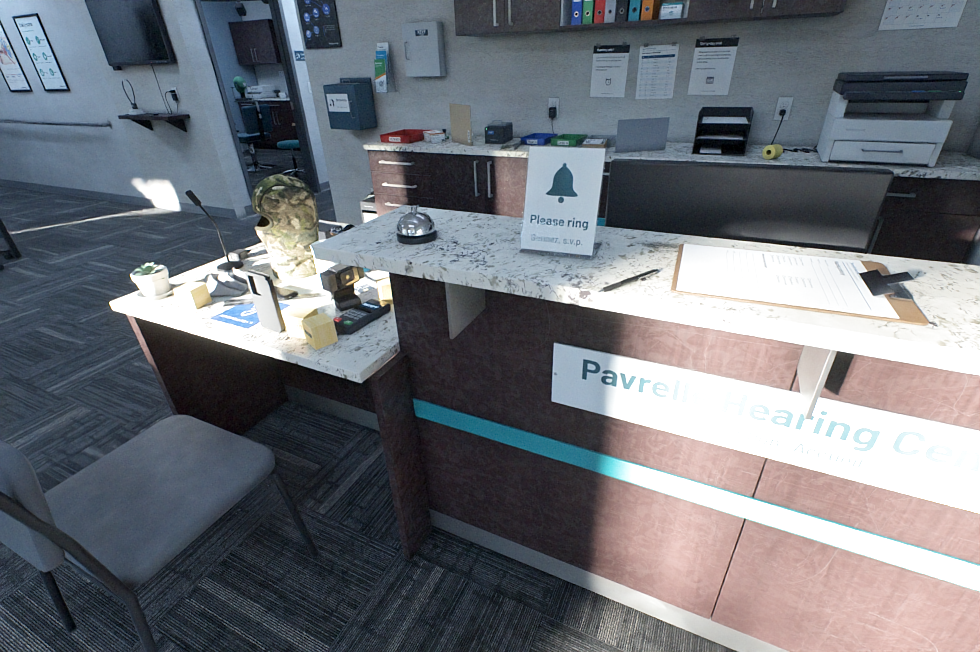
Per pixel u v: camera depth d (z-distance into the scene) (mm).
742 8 2232
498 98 3244
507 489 1330
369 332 1291
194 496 1174
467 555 1509
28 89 5562
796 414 862
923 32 2236
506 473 1300
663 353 929
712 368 899
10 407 2263
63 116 5534
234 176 4898
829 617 1048
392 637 1300
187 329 1379
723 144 2723
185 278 1671
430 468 1444
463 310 969
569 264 833
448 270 839
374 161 3259
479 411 1234
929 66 2279
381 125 3740
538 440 1180
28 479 815
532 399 1134
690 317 687
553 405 1114
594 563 1313
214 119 4600
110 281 3605
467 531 1536
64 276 3725
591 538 1271
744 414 907
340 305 1398
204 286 1469
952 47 2218
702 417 949
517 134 3302
